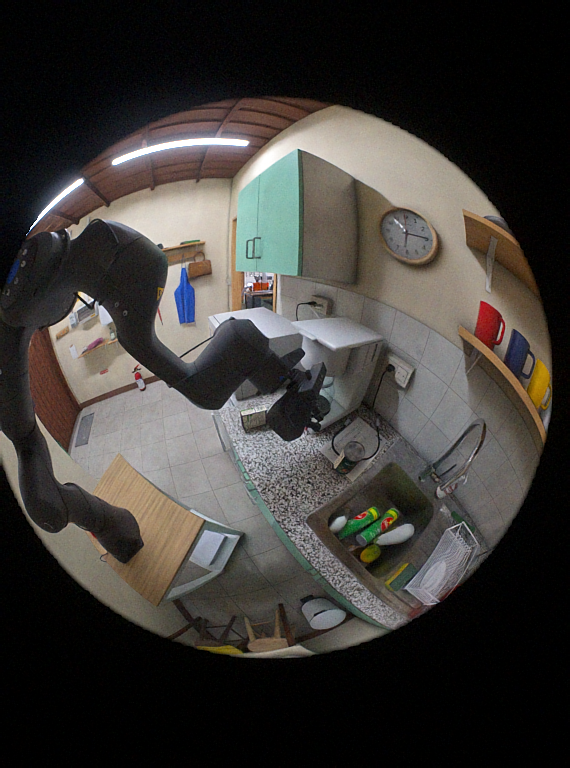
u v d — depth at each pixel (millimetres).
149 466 1182
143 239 108
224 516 950
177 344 2139
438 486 279
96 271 77
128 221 739
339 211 352
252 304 3845
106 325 1375
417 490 332
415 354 435
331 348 401
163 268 151
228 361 275
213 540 618
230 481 1220
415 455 447
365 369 524
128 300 131
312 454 521
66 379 1124
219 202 1204
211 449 1462
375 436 557
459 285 184
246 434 585
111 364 1665
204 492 1102
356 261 517
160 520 266
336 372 483
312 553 244
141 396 1945
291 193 295
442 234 135
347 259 496
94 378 1540
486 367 161
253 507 1041
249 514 987
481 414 180
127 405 1773
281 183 290
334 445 544
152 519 259
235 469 1318
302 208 318
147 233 1039
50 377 720
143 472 1109
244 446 545
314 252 434
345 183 256
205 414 1805
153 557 148
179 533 251
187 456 1364
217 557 558
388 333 522
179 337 2103
